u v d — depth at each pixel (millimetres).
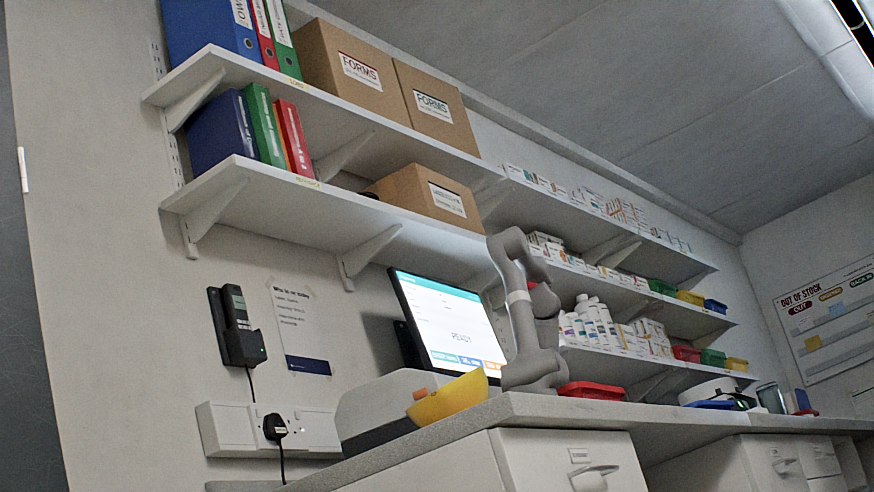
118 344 1902
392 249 2688
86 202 1985
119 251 2006
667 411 2146
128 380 1885
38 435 1061
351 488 1747
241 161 2068
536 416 1664
